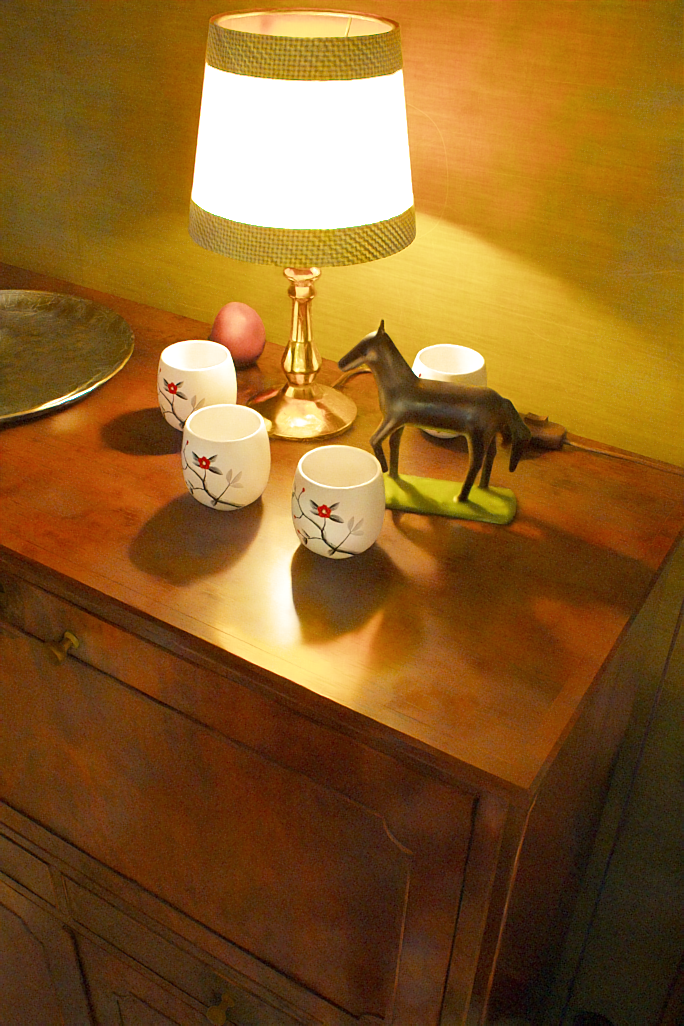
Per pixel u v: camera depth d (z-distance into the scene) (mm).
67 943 1167
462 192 972
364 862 774
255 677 703
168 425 973
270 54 744
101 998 1215
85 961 1183
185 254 1195
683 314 914
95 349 1099
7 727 992
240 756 795
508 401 815
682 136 841
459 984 784
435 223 1003
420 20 913
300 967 909
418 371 936
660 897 1282
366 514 769
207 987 1035
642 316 935
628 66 838
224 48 764
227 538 824
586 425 1021
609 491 902
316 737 731
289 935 891
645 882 1283
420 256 1030
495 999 905
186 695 794
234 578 781
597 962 1409
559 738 655
